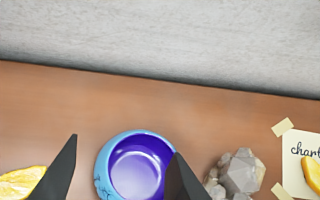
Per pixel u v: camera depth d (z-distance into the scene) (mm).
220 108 631
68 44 565
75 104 583
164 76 647
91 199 544
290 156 629
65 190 109
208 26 512
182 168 132
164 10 484
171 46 560
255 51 564
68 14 498
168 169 142
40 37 551
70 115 576
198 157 597
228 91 644
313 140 647
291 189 611
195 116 618
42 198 104
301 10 474
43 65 593
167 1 467
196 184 128
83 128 574
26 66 586
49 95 579
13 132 551
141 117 598
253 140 625
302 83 652
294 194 609
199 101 627
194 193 124
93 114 584
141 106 604
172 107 614
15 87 573
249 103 645
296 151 634
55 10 492
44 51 586
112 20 507
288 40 535
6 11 497
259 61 590
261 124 637
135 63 610
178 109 615
